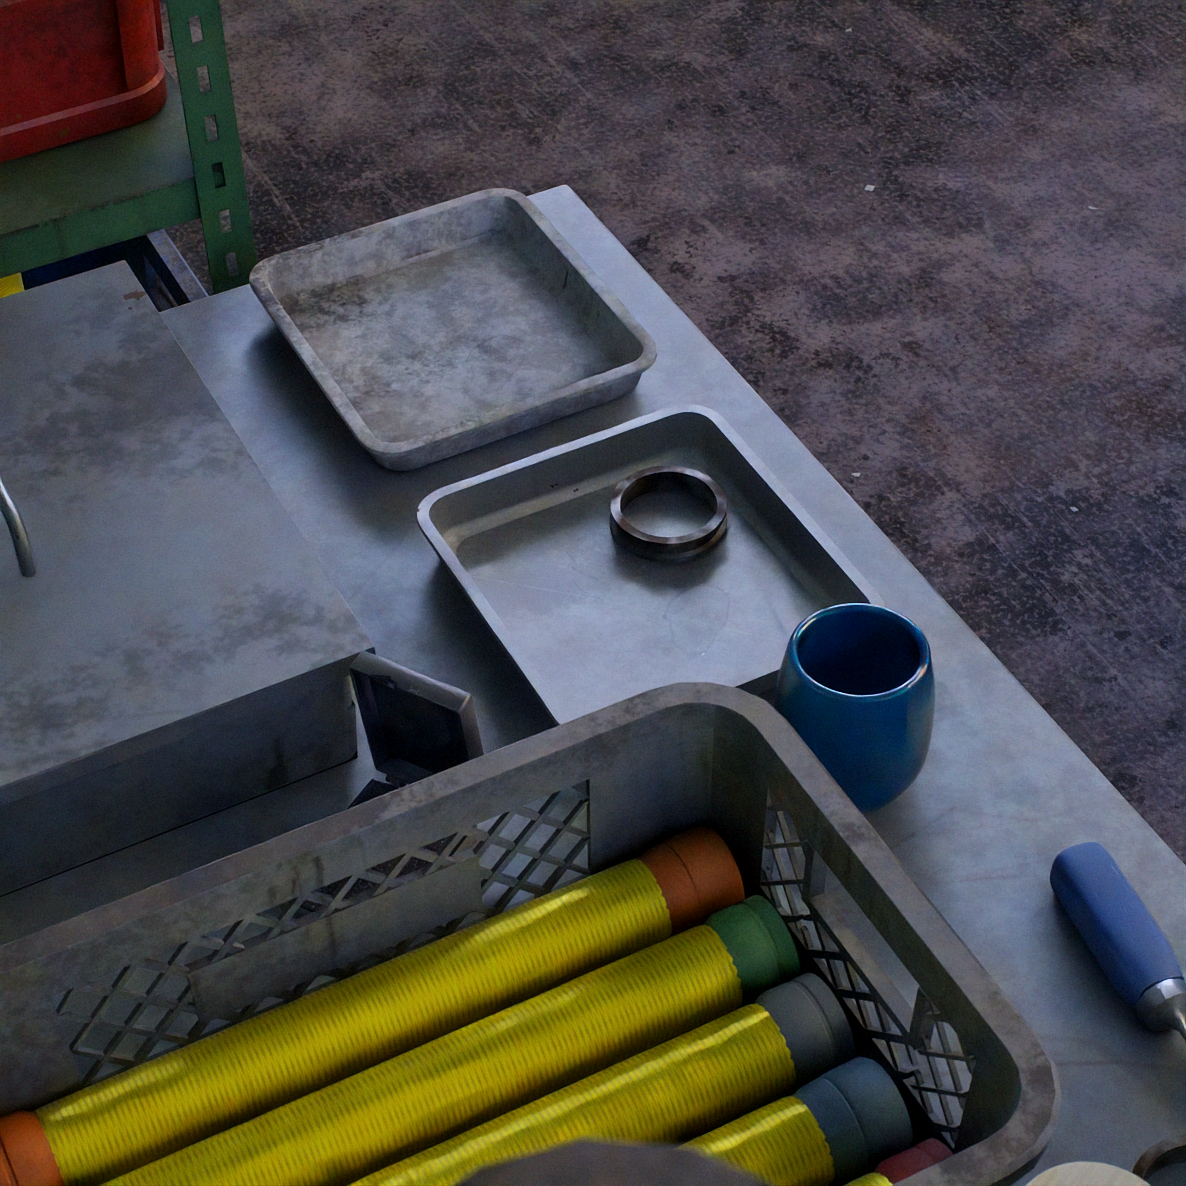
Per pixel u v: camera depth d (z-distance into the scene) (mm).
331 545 1390
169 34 3352
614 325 1498
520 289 1556
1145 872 1203
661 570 1366
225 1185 1024
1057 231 2973
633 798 1144
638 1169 303
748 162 3095
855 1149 1038
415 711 1195
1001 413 2724
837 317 2858
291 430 1465
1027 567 2542
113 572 1245
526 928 1115
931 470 2657
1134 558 2549
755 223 2999
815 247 2960
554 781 1108
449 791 1081
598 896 1128
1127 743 2360
